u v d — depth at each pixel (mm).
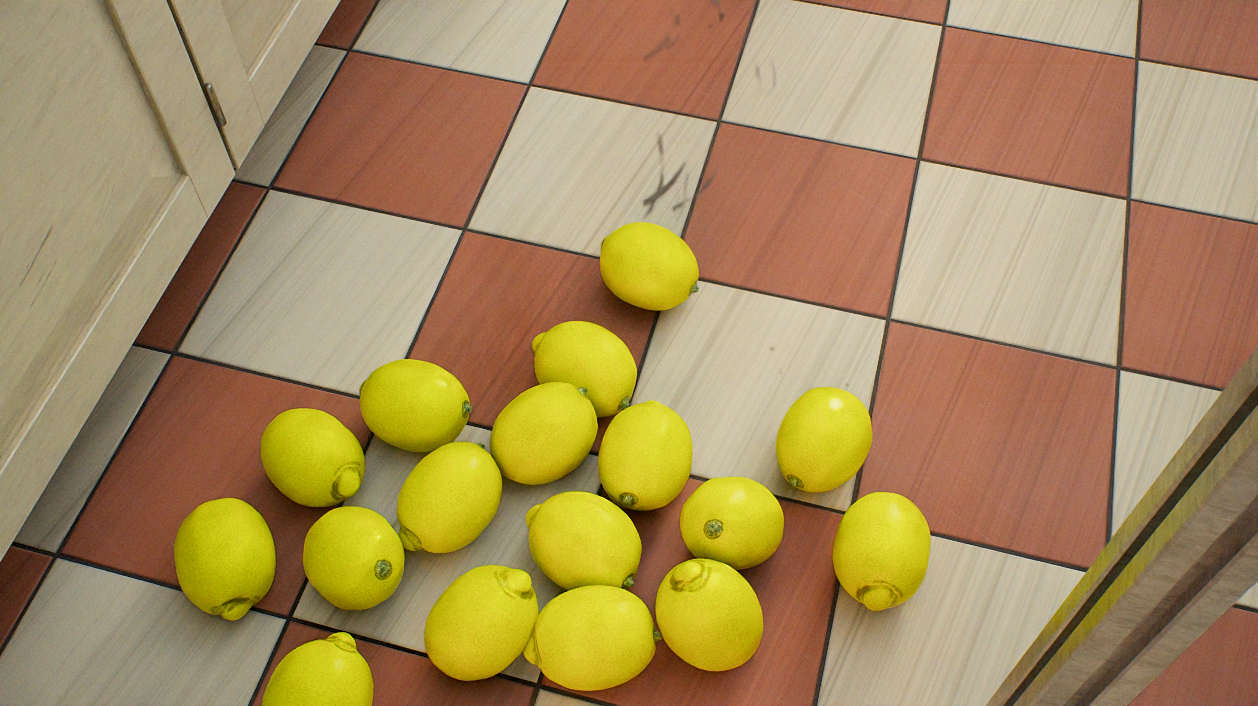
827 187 1187
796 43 1301
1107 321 1096
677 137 1226
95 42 841
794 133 1228
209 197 1029
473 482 929
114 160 890
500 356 1079
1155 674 550
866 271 1129
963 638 931
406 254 1144
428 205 1178
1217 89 1258
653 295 1057
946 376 1064
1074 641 559
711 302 1110
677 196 1182
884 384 1060
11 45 759
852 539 906
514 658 884
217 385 1064
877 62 1284
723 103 1254
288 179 1198
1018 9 1329
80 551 977
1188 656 922
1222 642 928
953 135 1224
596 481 1009
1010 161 1204
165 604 951
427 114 1246
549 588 956
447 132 1232
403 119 1242
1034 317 1099
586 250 1146
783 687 911
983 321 1097
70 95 825
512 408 967
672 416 968
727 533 891
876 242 1148
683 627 860
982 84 1264
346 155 1215
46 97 801
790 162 1206
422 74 1279
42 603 952
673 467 945
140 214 942
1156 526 494
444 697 908
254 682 916
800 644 929
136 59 887
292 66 1123
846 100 1253
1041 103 1249
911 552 895
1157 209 1168
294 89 1268
